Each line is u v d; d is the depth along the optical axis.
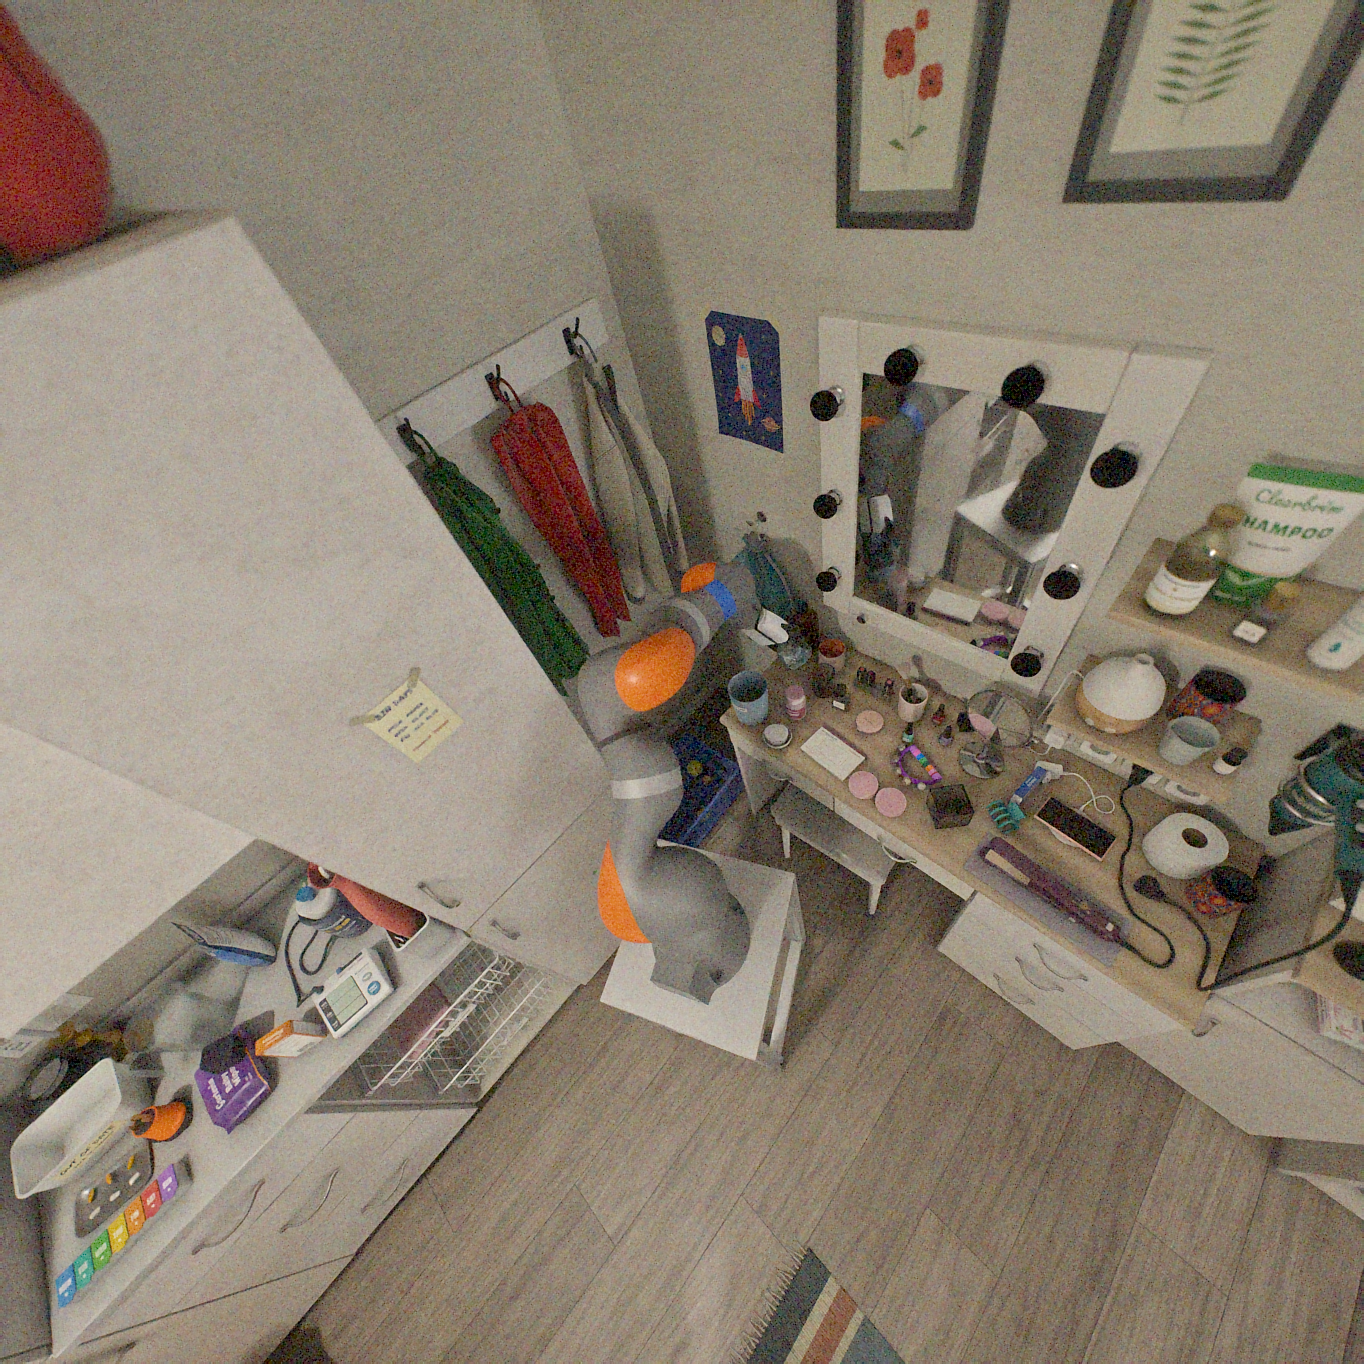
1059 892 1.165
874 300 0.980
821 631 1.808
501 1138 1.771
